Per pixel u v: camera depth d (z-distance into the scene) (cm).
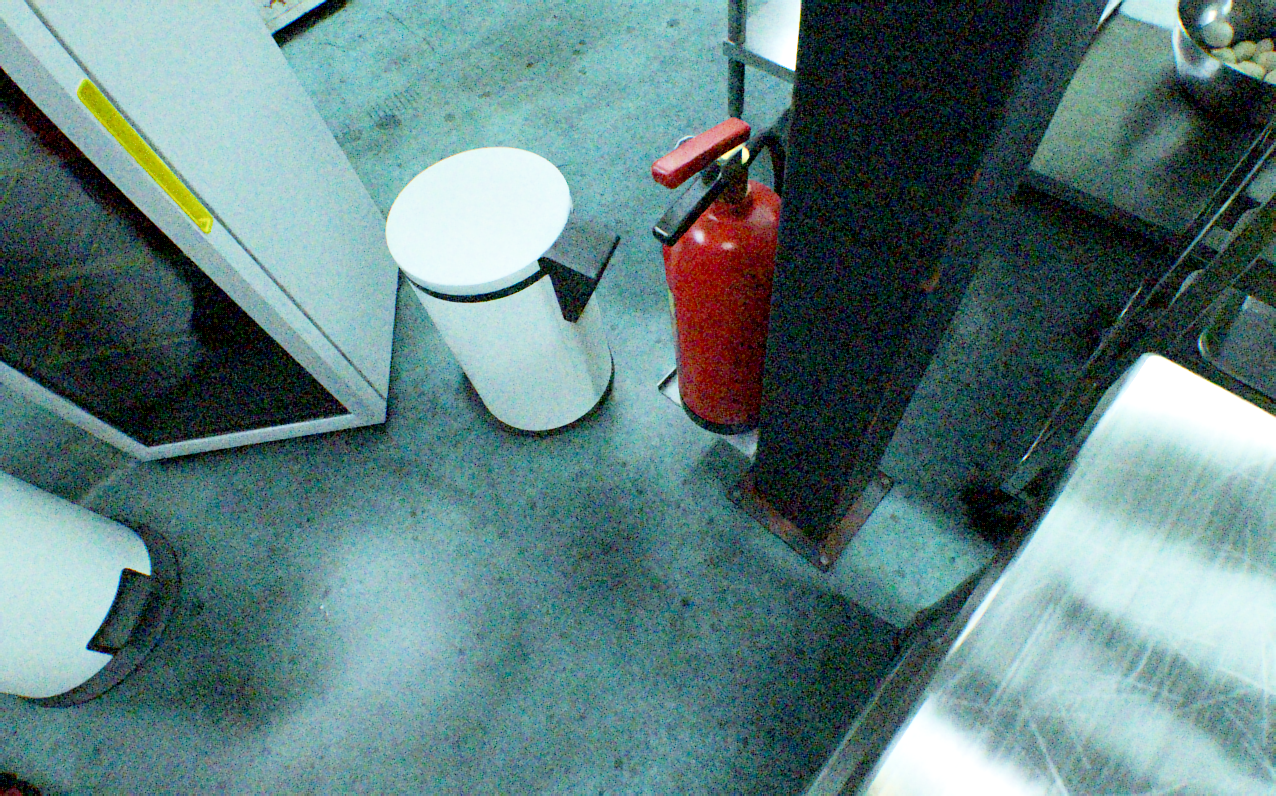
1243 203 85.5
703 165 59.4
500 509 114.8
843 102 42.6
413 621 107.0
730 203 67.9
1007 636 32.7
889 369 59.4
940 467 109.6
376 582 110.9
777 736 93.2
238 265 87.1
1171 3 127.7
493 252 85.6
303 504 119.7
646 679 98.7
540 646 102.8
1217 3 114.8
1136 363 39.4
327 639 107.1
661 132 157.8
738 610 102.1
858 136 43.6
